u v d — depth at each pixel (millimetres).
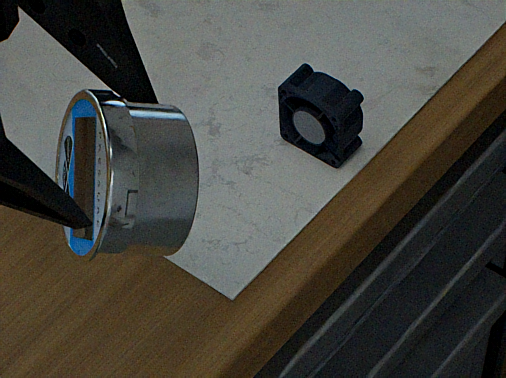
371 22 698
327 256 613
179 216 498
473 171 747
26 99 685
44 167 656
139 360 586
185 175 493
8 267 623
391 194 633
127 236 490
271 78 680
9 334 600
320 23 701
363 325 826
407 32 691
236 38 699
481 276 980
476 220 867
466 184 748
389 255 715
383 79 673
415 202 666
